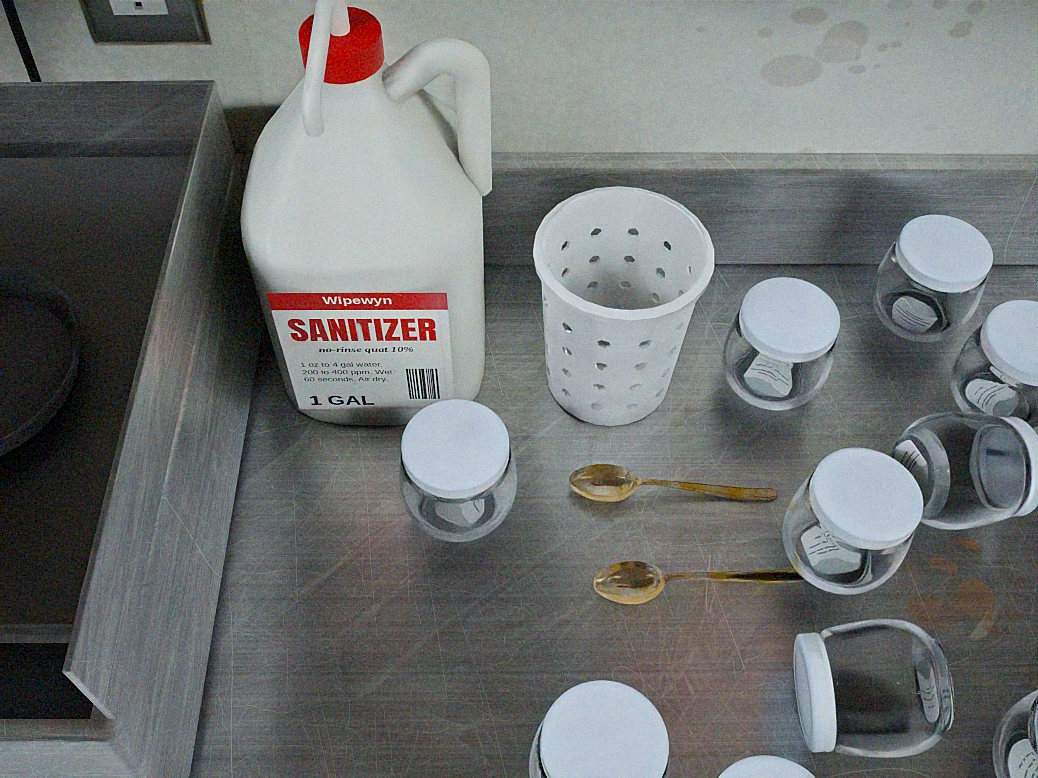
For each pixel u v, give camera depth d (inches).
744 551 26.51
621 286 29.16
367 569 26.13
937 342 30.48
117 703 18.45
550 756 20.53
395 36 26.19
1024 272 32.12
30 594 19.31
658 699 24.27
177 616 21.92
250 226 23.57
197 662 23.32
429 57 21.69
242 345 27.53
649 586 25.75
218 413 25.19
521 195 29.58
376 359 25.97
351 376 26.55
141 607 19.80
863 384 29.58
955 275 27.97
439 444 24.65
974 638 25.19
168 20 25.57
